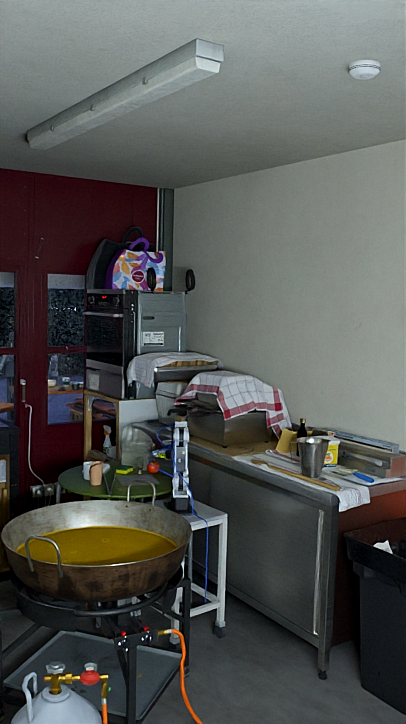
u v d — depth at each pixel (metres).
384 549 3.070
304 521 3.168
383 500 3.225
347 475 3.325
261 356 4.431
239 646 3.398
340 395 3.848
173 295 4.697
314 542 3.115
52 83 2.647
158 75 2.350
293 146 3.655
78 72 2.507
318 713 2.852
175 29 2.074
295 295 4.137
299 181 4.074
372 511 3.188
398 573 2.758
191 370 4.414
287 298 4.200
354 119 3.064
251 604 3.523
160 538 3.104
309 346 4.048
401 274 3.460
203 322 4.981
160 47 2.231
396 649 2.853
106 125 3.302
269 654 3.327
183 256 5.180
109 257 4.775
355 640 3.483
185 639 3.091
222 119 3.135
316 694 2.992
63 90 2.738
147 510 3.212
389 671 2.895
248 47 2.210
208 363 4.526
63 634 3.246
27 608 2.647
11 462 4.031
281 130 3.311
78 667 2.960
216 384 3.872
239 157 3.989
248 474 3.490
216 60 2.192
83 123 2.916
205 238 4.925
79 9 1.939
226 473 3.679
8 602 3.805
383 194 3.540
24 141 3.696
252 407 3.860
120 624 2.619
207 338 4.944
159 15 1.970
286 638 3.490
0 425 4.072
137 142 3.661
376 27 2.010
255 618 3.703
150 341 4.624
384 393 3.579
